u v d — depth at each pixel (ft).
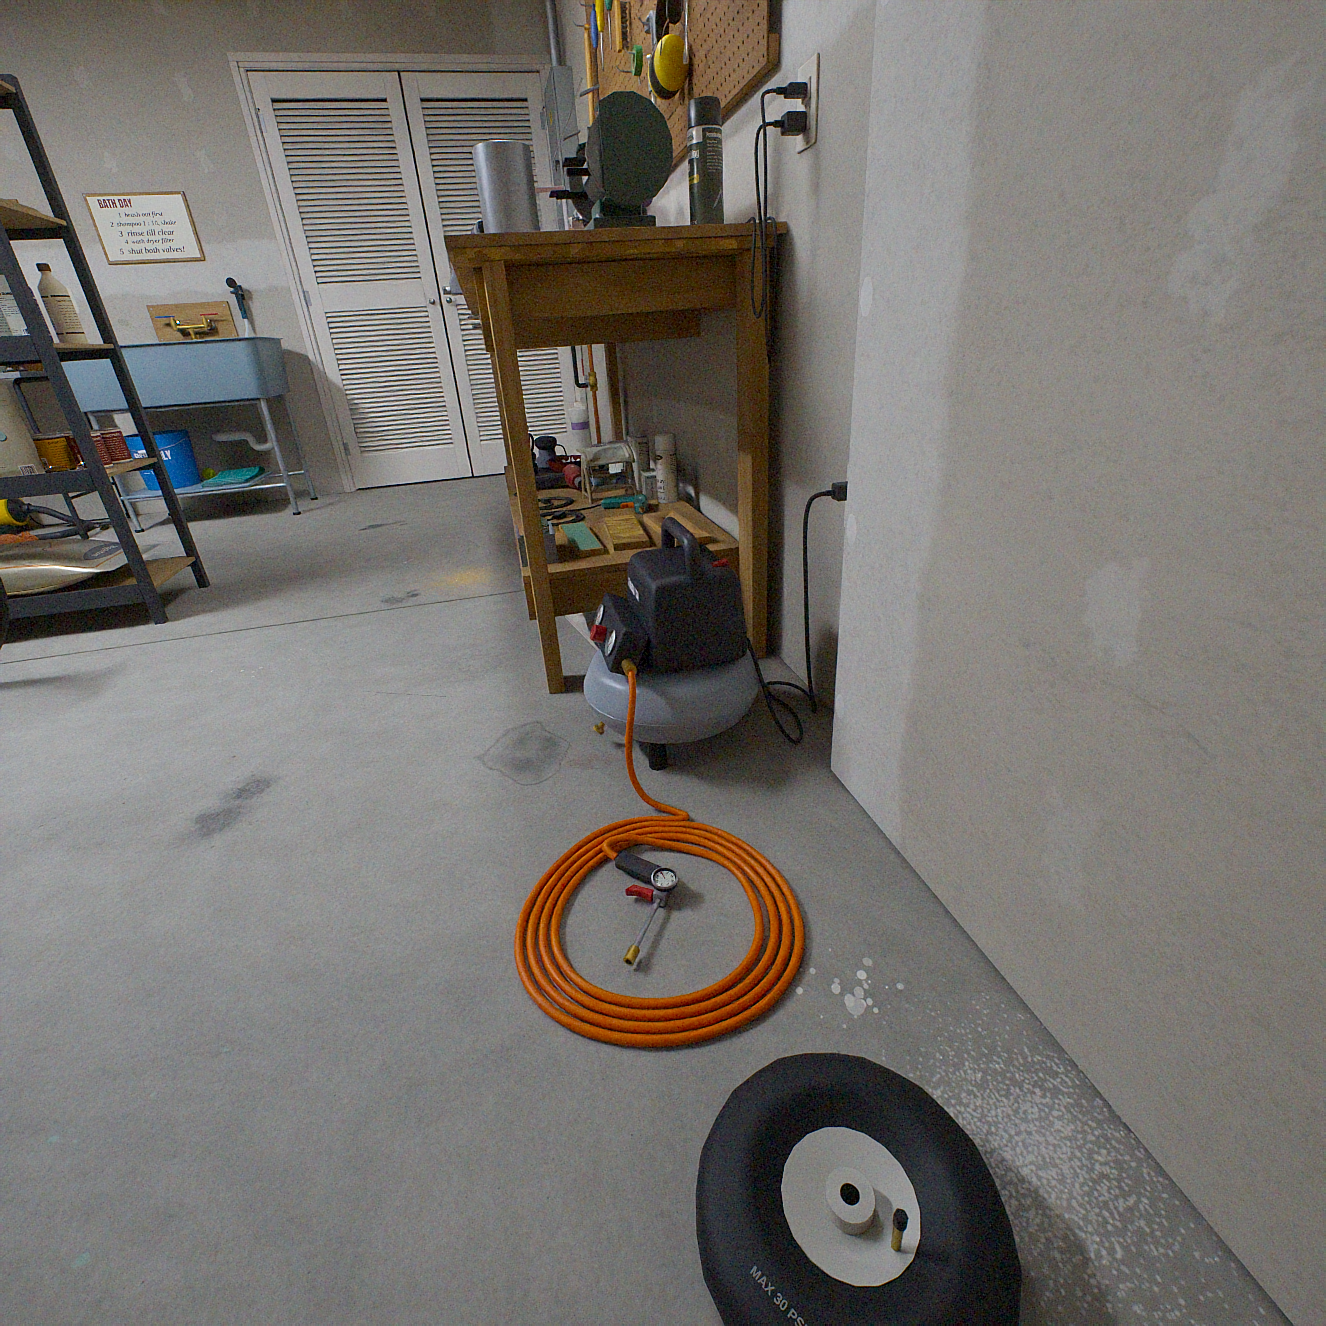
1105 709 1.882
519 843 3.461
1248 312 1.374
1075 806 2.048
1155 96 1.485
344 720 4.775
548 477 7.618
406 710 4.849
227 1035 2.571
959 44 2.016
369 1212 2.005
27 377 10.097
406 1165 2.115
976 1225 1.682
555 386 13.324
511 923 2.981
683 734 3.740
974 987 2.546
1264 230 1.324
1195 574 1.569
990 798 2.444
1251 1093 1.639
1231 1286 1.728
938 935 2.772
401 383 12.667
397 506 11.585
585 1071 2.351
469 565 8.067
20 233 6.351
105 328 6.727
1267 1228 1.654
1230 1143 1.716
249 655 5.977
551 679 4.878
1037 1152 2.032
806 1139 1.933
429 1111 2.262
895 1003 2.508
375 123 11.049
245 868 3.426
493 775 4.032
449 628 6.250
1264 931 1.545
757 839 3.370
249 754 4.439
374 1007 2.640
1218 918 1.650
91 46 9.879
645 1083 2.299
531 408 13.432
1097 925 2.038
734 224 3.886
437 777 4.052
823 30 3.290
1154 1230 1.842
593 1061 2.382
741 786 3.773
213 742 4.614
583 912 3.011
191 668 5.799
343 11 10.363
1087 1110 2.129
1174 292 1.513
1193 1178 1.844
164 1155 2.190
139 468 7.364
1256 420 1.392
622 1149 2.116
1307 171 1.242
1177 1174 1.895
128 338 11.397
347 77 10.691
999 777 2.376
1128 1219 1.868
